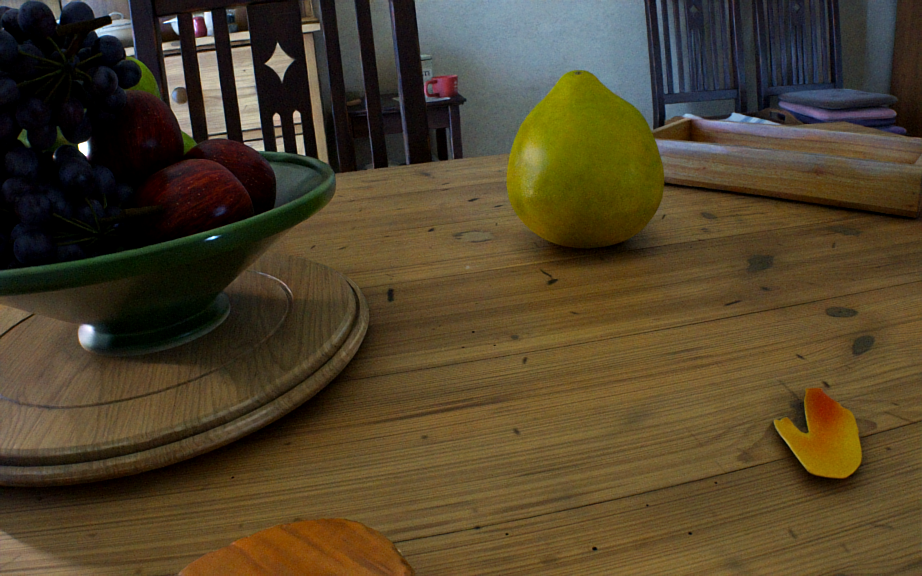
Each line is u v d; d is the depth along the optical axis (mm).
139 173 402
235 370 380
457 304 506
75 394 364
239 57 2015
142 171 403
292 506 306
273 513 302
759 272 512
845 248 542
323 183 409
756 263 529
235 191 374
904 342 390
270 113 1002
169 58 1979
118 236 383
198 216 359
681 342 421
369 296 533
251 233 344
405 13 994
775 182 674
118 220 347
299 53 992
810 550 249
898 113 2904
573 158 524
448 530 285
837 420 319
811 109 2434
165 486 325
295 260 547
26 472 307
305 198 380
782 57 2678
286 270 526
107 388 369
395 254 619
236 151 432
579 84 540
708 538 264
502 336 451
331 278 502
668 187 756
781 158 662
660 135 803
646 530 273
